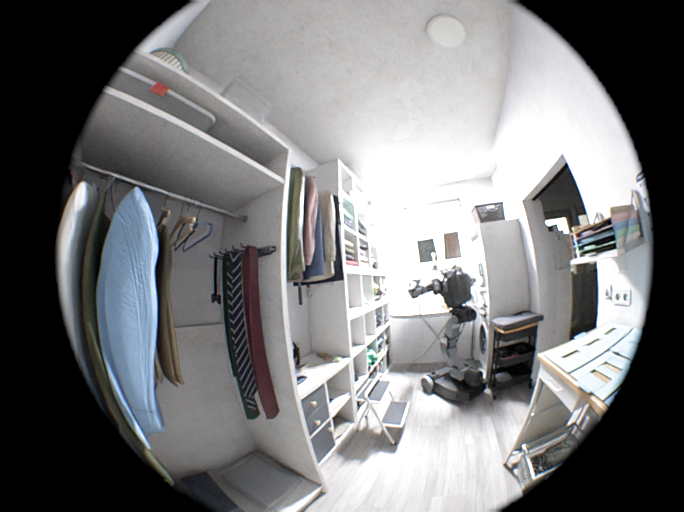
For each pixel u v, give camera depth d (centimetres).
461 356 213.1
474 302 220.9
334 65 83.4
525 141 89.7
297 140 161.0
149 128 19.8
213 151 41.5
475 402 108.6
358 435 99.2
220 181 58.2
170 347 29.9
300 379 90.2
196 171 47.4
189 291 66.0
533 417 33.1
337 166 165.6
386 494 34.0
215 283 70.0
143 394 10.1
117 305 12.6
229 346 61.1
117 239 15.0
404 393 161.1
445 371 164.6
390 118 140.5
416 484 38.2
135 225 19.1
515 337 108.4
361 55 75.8
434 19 37.2
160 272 37.5
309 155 188.0
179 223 44.9
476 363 183.6
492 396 106.0
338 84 101.5
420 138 166.5
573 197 150.3
